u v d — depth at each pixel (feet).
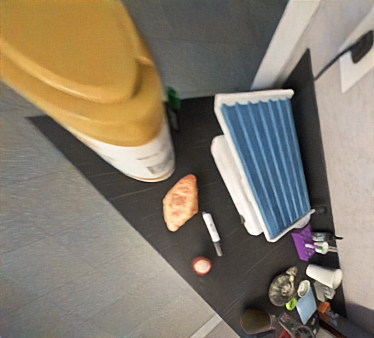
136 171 0.611
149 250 3.117
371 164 1.008
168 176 0.810
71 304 2.564
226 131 0.634
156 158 0.564
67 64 0.269
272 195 0.849
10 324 2.213
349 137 1.017
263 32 3.737
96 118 0.318
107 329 2.933
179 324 3.823
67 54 0.267
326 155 1.212
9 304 2.174
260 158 0.751
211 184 0.961
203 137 0.880
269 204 0.835
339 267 1.883
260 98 0.663
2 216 2.008
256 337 1.467
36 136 2.052
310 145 1.235
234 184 0.885
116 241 2.769
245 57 3.581
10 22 0.231
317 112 1.062
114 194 0.693
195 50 2.959
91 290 2.685
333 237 1.508
